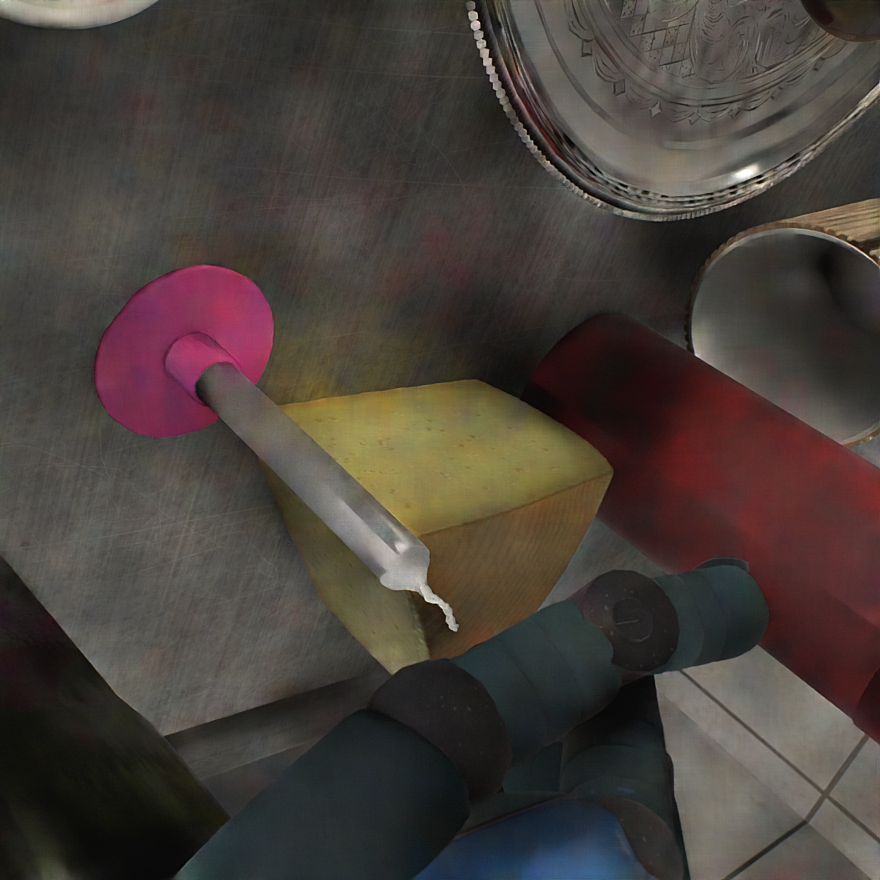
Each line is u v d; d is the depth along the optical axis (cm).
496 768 14.2
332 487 24.5
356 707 44.8
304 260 30.4
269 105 26.7
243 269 29.1
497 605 32.3
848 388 48.1
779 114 38.0
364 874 12.2
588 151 31.4
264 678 41.2
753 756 74.7
